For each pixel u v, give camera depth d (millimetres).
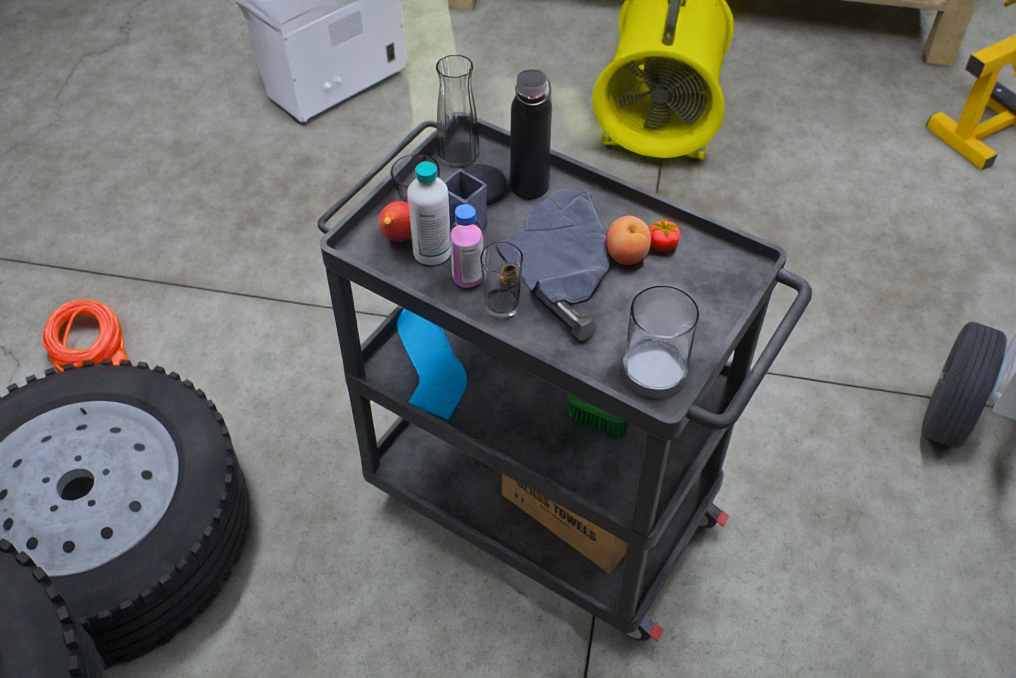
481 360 2192
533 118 1846
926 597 2392
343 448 2628
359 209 1927
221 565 2338
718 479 2391
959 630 2344
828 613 2366
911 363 2812
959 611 2372
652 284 1858
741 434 2665
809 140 3373
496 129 2069
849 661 2297
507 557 2280
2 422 2400
